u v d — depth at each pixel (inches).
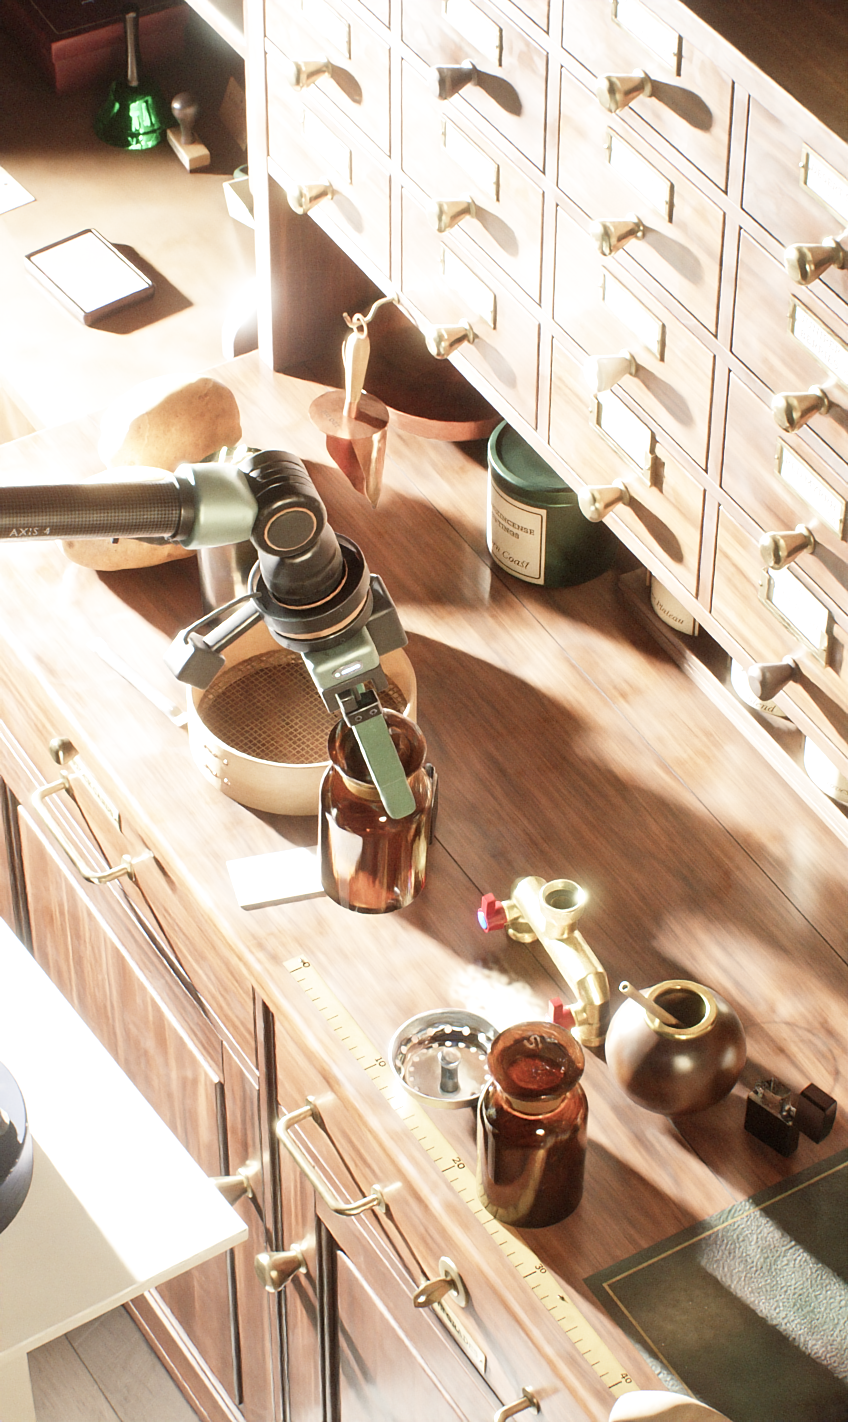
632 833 99.92
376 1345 103.30
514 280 96.77
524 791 101.09
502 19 91.51
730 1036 91.03
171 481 78.85
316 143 104.70
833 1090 93.32
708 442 90.38
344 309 114.13
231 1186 107.63
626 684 104.14
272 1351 112.95
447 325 100.02
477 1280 89.75
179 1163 91.56
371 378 113.00
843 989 95.81
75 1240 89.78
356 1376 106.23
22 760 112.68
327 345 114.75
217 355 117.37
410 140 99.06
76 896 113.54
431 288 101.47
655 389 91.77
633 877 98.74
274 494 79.02
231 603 81.49
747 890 98.38
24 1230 89.99
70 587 107.11
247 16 108.41
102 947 113.07
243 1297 113.28
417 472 110.79
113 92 125.35
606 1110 92.89
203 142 125.91
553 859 99.23
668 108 85.70
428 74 93.84
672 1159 91.73
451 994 95.74
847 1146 91.98
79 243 120.93
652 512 94.50
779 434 86.92
